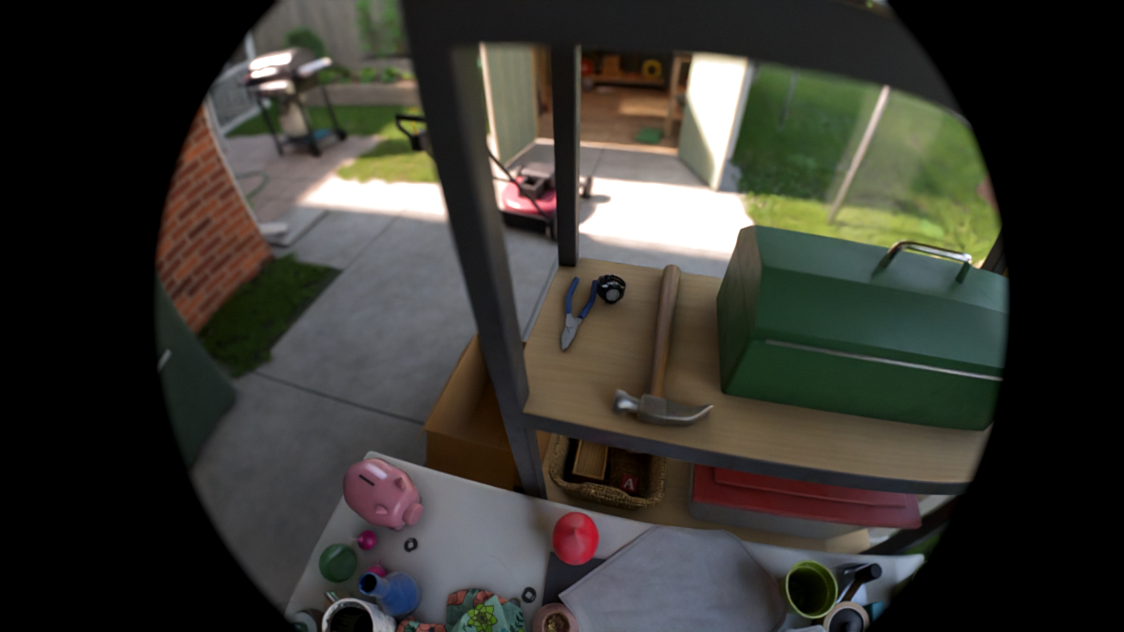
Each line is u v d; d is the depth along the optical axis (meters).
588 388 0.537
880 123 4.803
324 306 2.122
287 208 2.950
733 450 0.472
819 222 2.789
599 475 0.859
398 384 1.757
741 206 2.970
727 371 0.517
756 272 0.456
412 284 2.264
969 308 0.396
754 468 0.479
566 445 0.876
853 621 0.490
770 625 0.553
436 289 2.234
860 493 0.613
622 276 0.714
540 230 2.589
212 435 1.501
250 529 1.235
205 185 1.841
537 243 2.576
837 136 4.240
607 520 0.692
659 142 3.880
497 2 0.188
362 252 2.495
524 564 0.635
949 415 0.458
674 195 3.075
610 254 2.496
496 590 0.603
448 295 2.198
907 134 4.584
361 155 3.625
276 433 1.543
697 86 3.036
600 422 0.500
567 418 0.504
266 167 3.594
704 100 2.984
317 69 3.159
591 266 0.735
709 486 0.641
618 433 0.490
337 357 1.860
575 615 0.559
